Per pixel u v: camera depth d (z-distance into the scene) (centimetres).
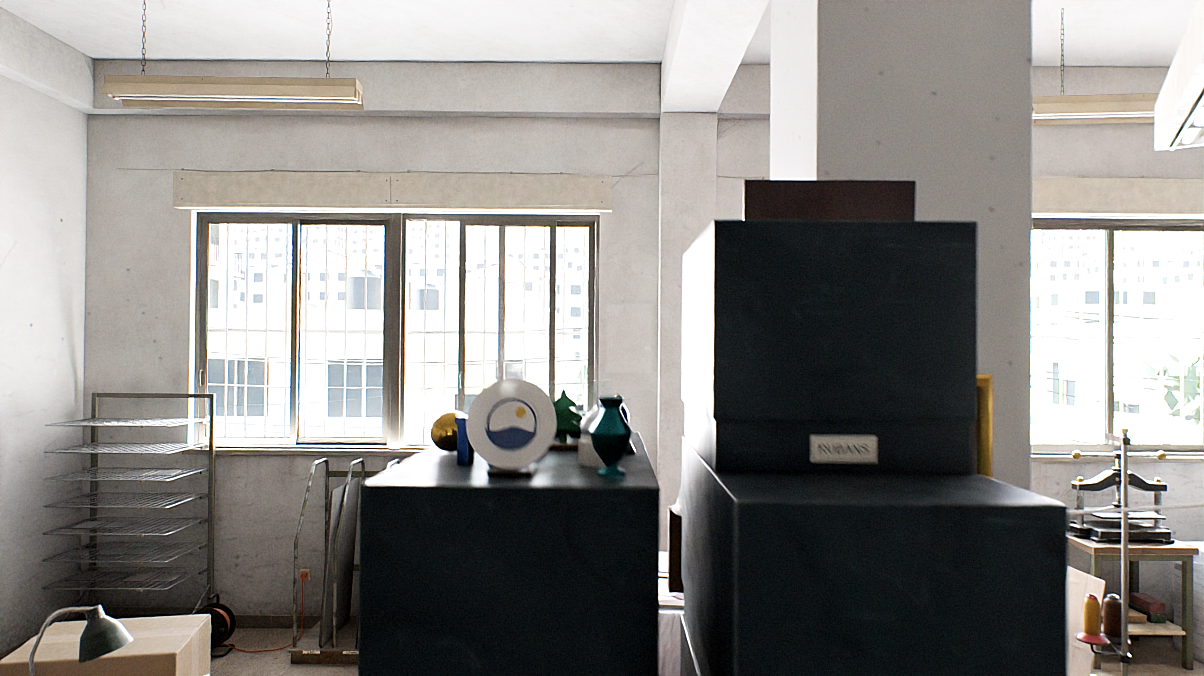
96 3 419.6
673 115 498.1
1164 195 501.1
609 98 500.4
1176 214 502.8
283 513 510.2
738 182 511.5
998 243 128.6
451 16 432.4
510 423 85.6
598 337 516.7
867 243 87.9
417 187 502.9
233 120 513.2
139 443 499.4
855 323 87.8
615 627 78.3
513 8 421.6
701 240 98.8
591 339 521.0
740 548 71.5
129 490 510.7
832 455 88.0
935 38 129.0
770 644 71.3
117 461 510.9
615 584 78.4
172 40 469.4
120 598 509.9
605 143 512.1
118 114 513.5
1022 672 71.0
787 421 88.1
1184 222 516.1
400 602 78.5
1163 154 510.7
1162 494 508.2
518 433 85.3
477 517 78.5
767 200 122.0
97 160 513.2
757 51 479.3
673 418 495.9
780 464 88.1
